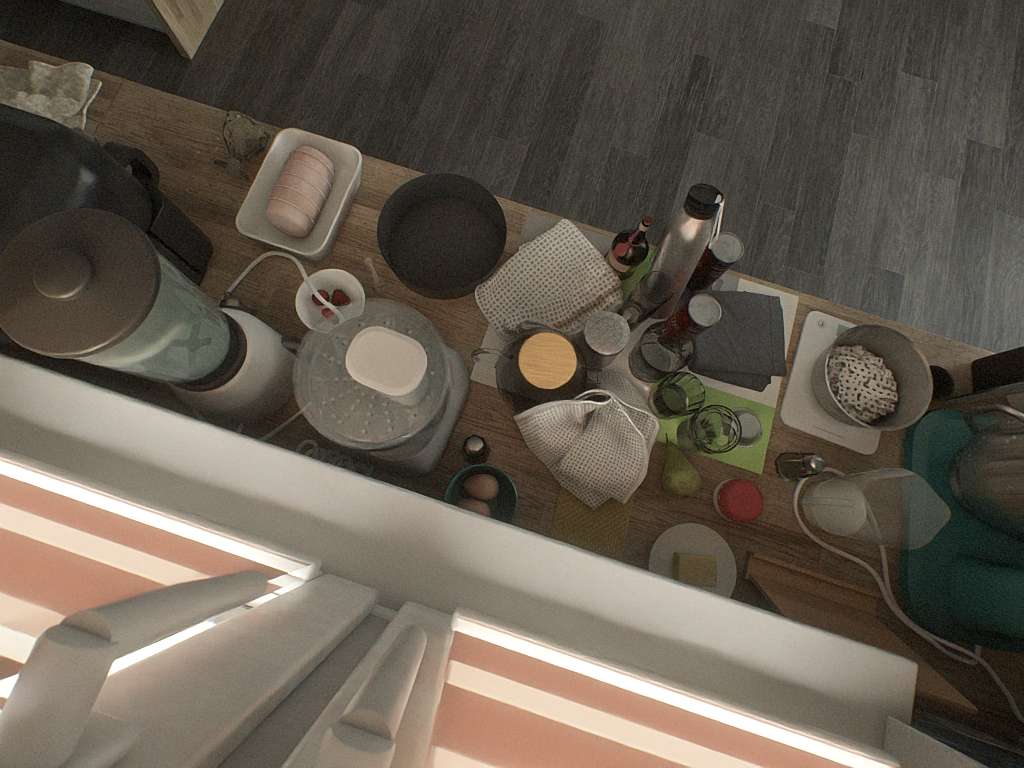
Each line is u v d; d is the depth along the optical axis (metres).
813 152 2.050
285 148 0.927
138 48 2.040
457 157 1.988
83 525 0.340
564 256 0.905
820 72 2.134
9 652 0.173
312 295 0.872
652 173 2.004
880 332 0.823
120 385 0.855
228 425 0.848
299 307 0.850
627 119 2.052
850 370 0.849
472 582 0.573
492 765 0.206
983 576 0.757
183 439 0.595
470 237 0.932
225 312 0.736
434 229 0.933
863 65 2.149
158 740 0.188
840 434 0.864
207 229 0.920
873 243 1.974
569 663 0.404
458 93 2.049
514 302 0.898
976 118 2.113
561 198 1.966
